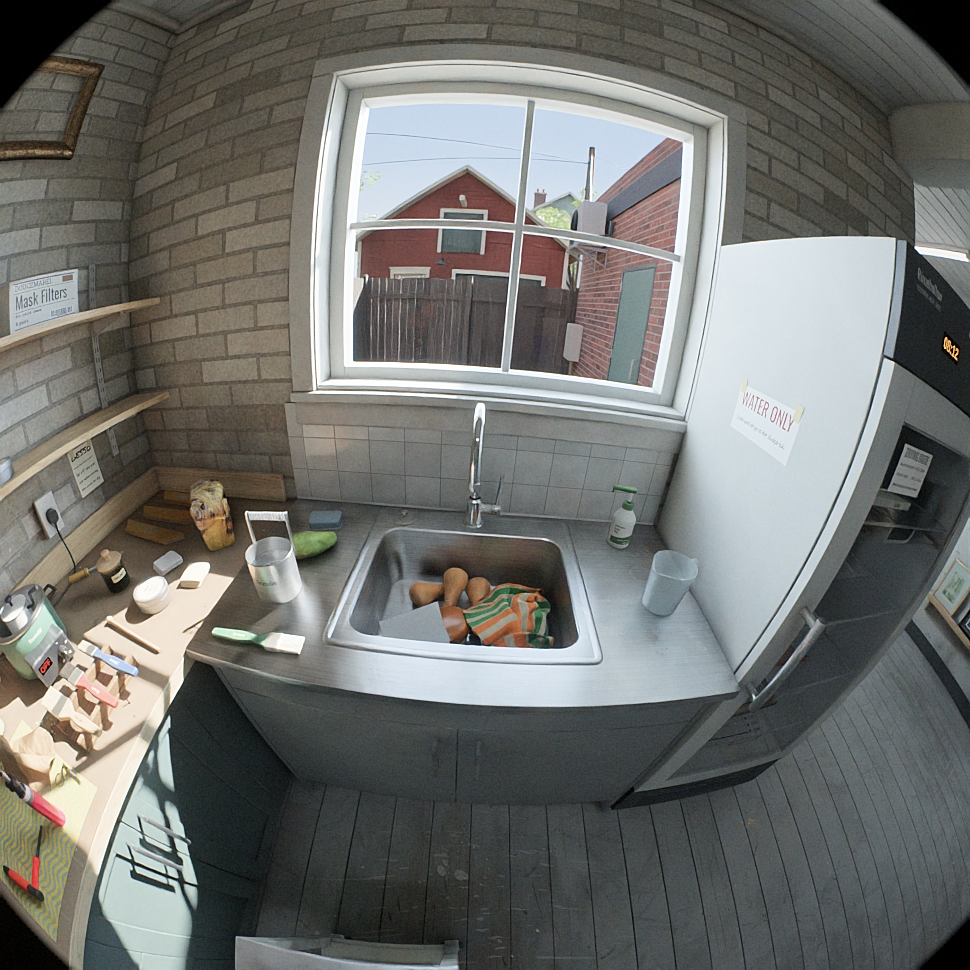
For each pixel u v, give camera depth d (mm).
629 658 678
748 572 652
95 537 739
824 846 709
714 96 480
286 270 769
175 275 728
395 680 600
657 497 1081
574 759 787
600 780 882
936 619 1446
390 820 999
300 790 1025
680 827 979
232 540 861
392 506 1096
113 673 445
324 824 932
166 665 518
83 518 700
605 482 1058
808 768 1079
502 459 1026
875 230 588
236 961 174
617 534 984
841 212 595
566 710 588
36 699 301
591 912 722
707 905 664
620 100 594
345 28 390
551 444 1004
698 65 437
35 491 503
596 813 1069
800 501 520
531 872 869
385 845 911
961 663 1084
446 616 862
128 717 394
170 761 477
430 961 467
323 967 228
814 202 603
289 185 651
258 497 1072
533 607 873
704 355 846
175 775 477
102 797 246
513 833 1002
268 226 702
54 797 178
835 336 413
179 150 515
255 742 825
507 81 577
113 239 566
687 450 944
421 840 949
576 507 1099
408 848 916
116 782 286
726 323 734
